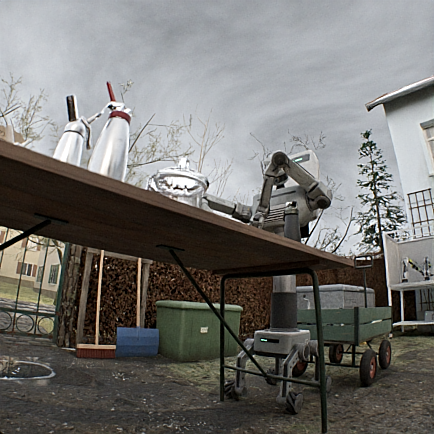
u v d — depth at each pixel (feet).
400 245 16.958
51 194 1.809
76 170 1.573
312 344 4.990
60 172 1.502
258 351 4.953
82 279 8.638
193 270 11.969
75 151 2.301
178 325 8.243
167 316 8.755
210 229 2.429
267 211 5.604
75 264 8.336
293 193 5.655
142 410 3.747
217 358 8.798
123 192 1.770
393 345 10.587
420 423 2.955
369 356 5.205
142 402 4.099
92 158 2.158
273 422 3.564
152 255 3.918
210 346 8.668
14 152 1.326
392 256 15.896
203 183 2.602
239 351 10.503
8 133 2.691
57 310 7.649
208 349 8.605
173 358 8.071
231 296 13.046
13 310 6.760
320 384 3.251
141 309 8.893
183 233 2.613
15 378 3.948
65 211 2.171
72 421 2.935
